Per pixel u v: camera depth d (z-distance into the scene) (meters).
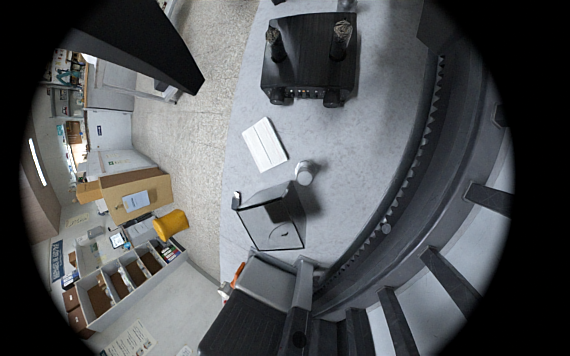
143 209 1.084
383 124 0.117
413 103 0.092
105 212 1.775
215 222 1.191
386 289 0.078
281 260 0.245
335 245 0.186
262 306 0.158
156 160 1.452
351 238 0.171
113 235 1.510
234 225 0.271
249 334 0.111
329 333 0.110
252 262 0.242
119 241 1.495
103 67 0.282
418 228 0.067
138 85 1.326
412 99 0.091
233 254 0.312
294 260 0.231
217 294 1.536
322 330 0.116
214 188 1.048
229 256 0.325
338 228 0.177
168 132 1.155
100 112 1.046
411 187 0.076
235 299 0.161
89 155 0.981
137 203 0.981
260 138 0.179
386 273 0.082
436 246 0.054
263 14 0.122
